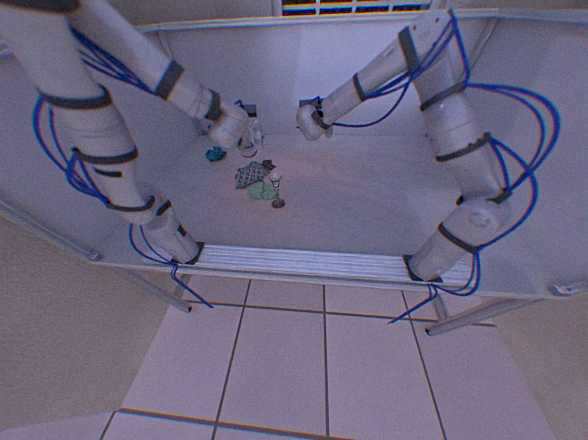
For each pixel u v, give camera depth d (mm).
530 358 1071
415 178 1063
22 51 244
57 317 782
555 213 673
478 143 394
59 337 791
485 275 678
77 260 846
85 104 302
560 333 949
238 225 876
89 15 281
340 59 1110
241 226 871
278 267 695
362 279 685
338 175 1105
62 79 274
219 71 1210
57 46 250
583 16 601
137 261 766
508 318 1200
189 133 1400
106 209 848
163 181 1125
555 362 962
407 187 1014
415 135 1401
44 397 748
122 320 1069
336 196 985
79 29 293
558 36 682
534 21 761
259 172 1100
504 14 858
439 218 863
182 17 1100
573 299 908
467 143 399
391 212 898
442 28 352
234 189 1052
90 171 778
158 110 1108
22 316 682
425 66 373
